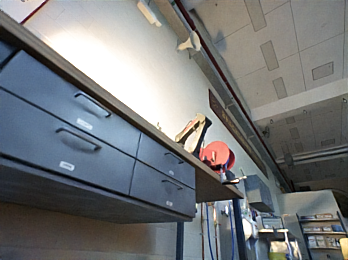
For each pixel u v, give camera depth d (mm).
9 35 454
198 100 3376
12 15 1111
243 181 4193
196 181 1274
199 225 2142
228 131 4433
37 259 886
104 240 1179
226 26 5646
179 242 1643
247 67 6812
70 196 612
